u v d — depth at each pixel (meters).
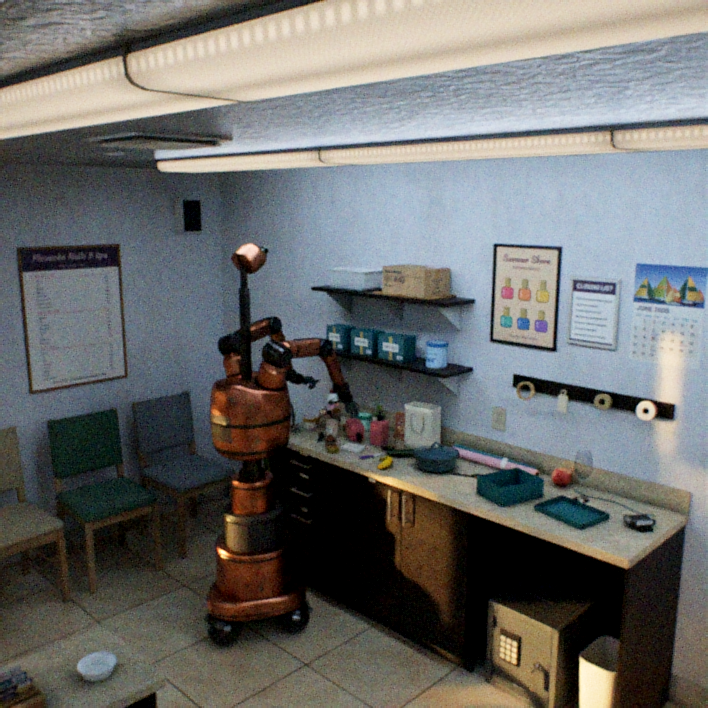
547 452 3.598
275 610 3.677
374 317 4.294
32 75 1.258
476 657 3.635
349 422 4.140
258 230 4.939
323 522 4.025
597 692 3.099
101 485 4.533
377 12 0.702
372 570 3.799
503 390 3.729
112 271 4.691
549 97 1.518
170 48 0.947
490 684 3.431
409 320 4.107
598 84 1.352
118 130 2.254
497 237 3.628
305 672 3.513
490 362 3.761
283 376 3.521
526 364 3.612
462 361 3.886
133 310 4.840
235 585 3.653
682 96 1.496
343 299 4.358
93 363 4.687
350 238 4.342
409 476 3.565
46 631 3.839
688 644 3.229
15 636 3.793
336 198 4.378
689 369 3.061
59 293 4.467
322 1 0.752
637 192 3.111
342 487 3.875
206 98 1.146
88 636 1.926
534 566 3.709
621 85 1.362
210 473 4.748
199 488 4.669
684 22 0.656
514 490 3.226
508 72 1.234
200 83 1.003
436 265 3.919
